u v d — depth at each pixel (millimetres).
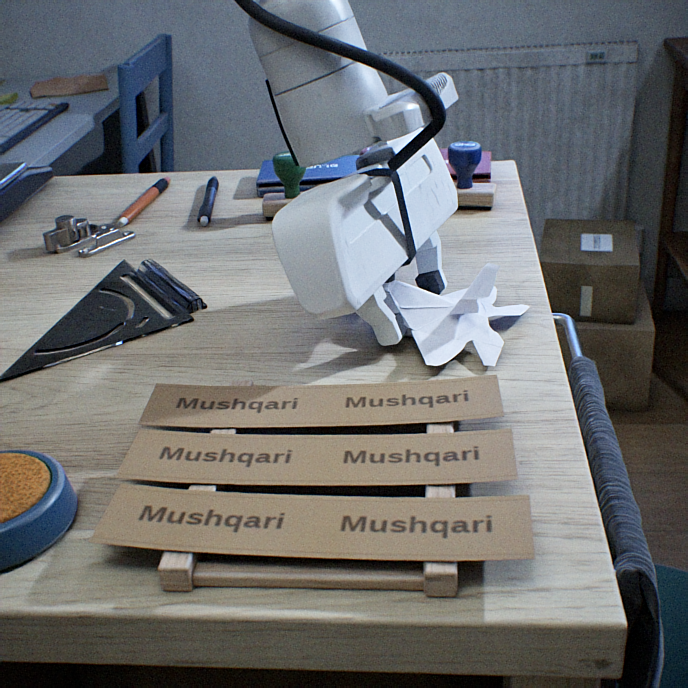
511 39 2320
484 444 512
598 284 2064
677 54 2138
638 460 2001
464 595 437
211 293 762
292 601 441
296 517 471
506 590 438
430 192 690
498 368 623
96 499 523
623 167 2378
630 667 688
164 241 875
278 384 623
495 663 433
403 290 669
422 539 449
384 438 529
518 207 893
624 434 2091
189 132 2516
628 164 2373
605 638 419
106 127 2532
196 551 452
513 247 806
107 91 2232
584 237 2176
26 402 624
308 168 986
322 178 957
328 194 583
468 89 2322
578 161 2377
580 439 544
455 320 653
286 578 446
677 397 2212
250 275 790
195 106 2480
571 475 514
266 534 461
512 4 2280
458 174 885
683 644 1328
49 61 2460
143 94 2426
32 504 483
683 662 1337
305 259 580
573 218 2451
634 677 685
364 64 579
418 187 676
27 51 2452
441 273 705
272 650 443
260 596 446
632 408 2168
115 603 448
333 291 579
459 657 433
